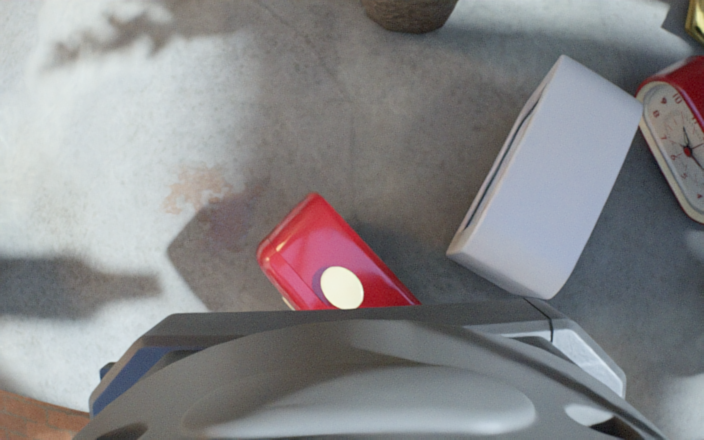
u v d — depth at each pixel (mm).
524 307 126
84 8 405
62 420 1278
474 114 367
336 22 383
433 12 324
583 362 112
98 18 403
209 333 117
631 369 341
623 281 347
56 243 388
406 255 363
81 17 405
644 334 342
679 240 345
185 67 390
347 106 376
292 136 378
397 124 372
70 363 379
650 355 340
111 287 381
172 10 396
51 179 393
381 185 369
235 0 392
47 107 400
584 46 364
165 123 388
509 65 368
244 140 381
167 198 382
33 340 384
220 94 386
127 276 380
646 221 349
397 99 373
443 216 363
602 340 345
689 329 338
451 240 361
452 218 363
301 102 379
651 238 348
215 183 379
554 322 113
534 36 368
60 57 403
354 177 371
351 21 382
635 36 361
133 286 379
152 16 398
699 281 341
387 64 376
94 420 51
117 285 380
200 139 384
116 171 388
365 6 350
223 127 383
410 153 369
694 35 353
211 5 393
